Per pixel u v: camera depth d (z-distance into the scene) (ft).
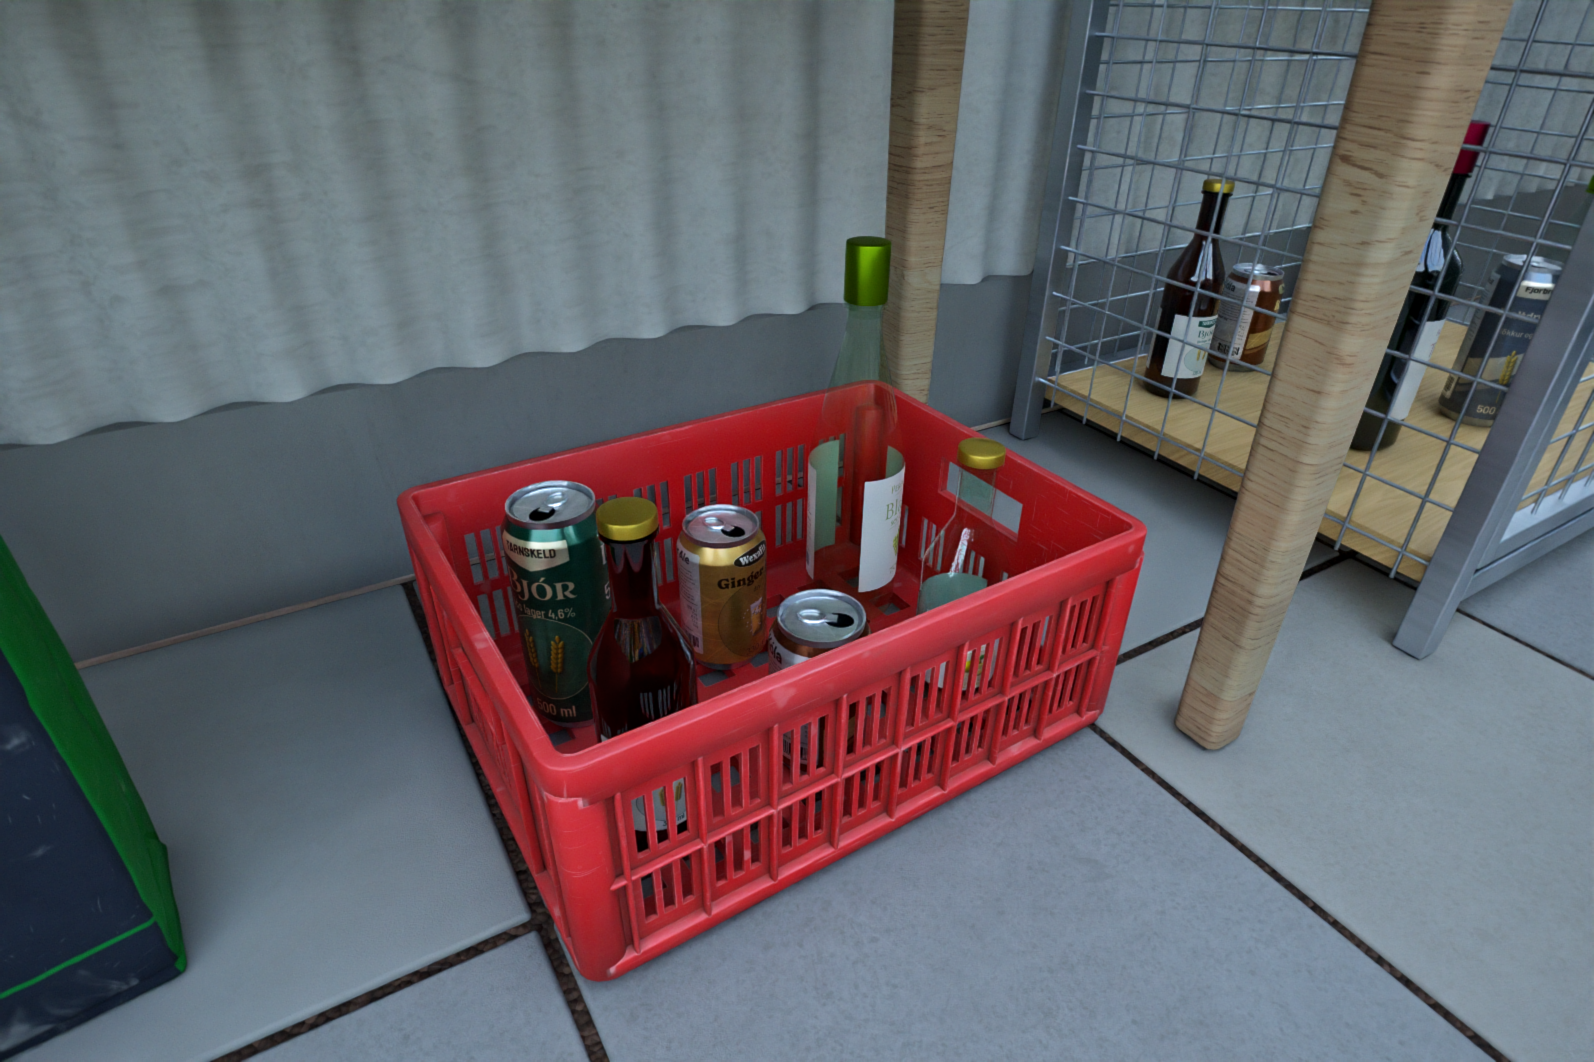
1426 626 2.369
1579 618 2.591
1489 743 2.151
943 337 3.322
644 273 2.605
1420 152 1.384
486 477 2.022
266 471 2.324
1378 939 1.697
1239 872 1.820
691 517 2.177
